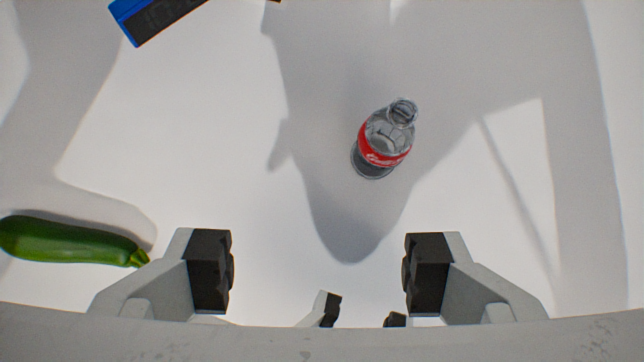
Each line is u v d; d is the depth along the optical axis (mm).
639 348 72
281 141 535
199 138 529
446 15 581
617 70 591
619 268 540
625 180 562
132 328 76
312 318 270
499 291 102
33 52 532
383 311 511
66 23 542
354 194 531
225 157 527
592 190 555
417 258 115
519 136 559
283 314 502
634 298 535
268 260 511
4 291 477
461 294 111
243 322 497
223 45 551
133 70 537
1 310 75
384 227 527
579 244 541
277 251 514
